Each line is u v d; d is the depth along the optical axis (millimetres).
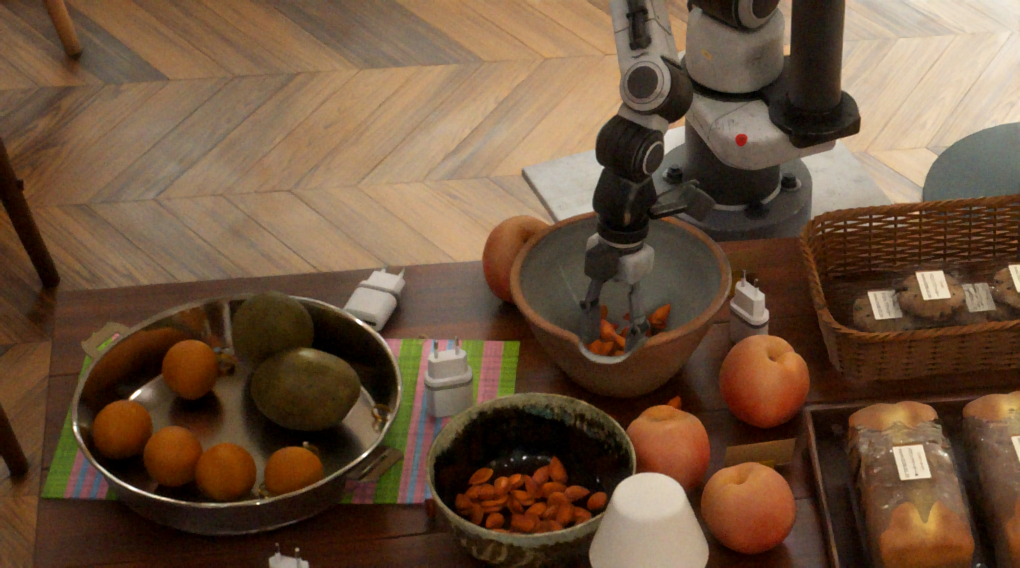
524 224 2501
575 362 2371
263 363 2348
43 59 4066
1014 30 4322
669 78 2269
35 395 3472
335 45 4151
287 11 4216
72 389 2392
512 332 2497
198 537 2258
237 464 2261
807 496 2351
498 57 4157
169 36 4138
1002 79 4208
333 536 2270
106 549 2239
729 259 2555
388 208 3837
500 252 2486
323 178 3881
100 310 2480
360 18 4215
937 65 4226
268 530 2259
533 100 4073
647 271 2355
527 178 2862
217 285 2520
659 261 2493
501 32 4212
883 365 2457
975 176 3959
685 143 2758
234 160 3900
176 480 2270
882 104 4131
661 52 2281
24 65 4050
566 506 2275
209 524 2238
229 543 2255
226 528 2244
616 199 2301
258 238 3761
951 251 2642
